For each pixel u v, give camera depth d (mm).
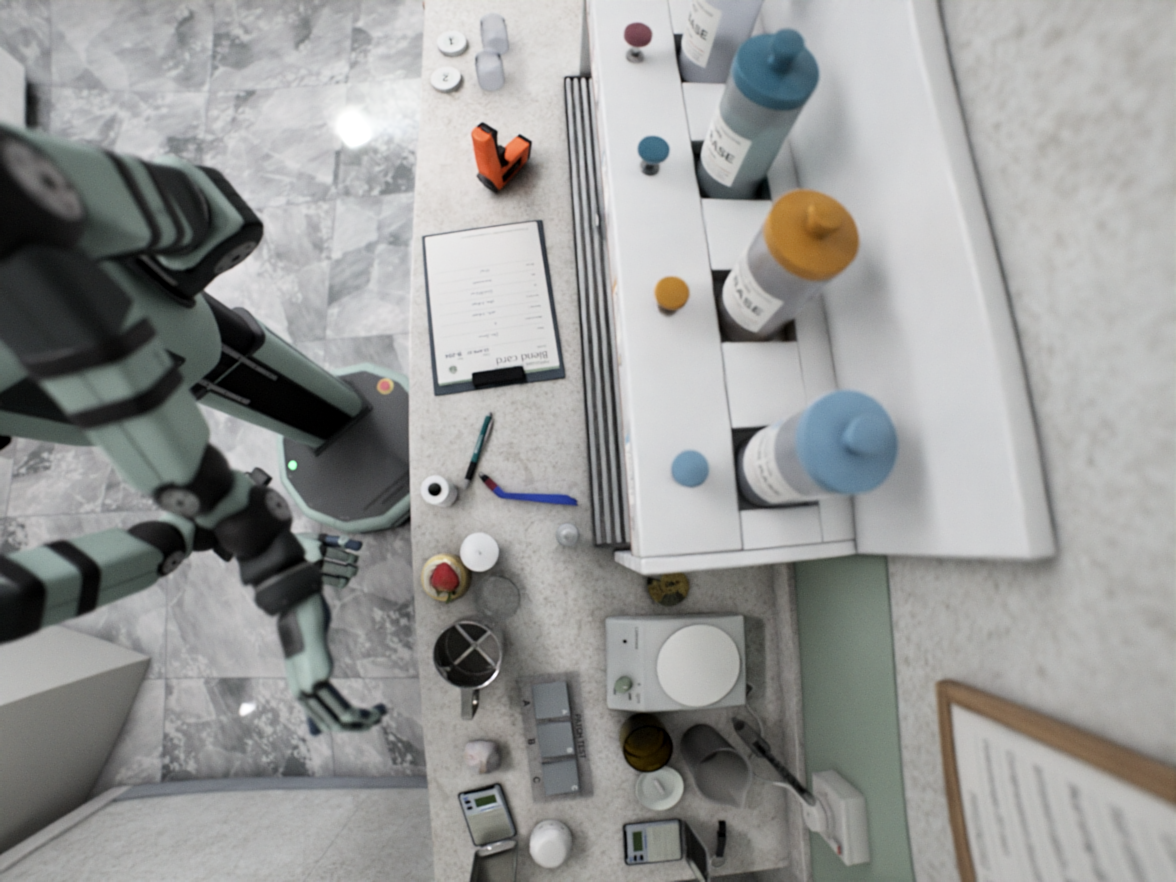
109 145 1944
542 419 919
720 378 615
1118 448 311
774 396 615
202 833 1302
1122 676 317
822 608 736
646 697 799
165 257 492
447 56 1040
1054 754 345
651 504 588
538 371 930
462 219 975
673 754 838
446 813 805
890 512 523
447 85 1012
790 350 625
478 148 851
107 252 371
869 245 525
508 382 924
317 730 448
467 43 1047
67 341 310
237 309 979
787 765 824
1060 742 336
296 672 431
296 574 444
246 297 1863
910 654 533
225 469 419
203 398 970
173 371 377
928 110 414
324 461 1538
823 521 594
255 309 1857
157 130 1965
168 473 374
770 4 683
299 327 1853
